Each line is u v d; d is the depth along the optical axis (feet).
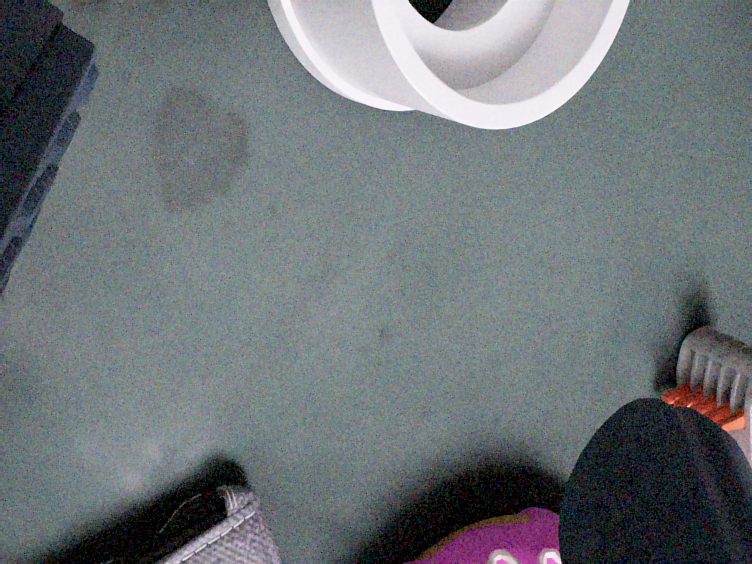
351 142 0.726
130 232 0.662
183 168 0.669
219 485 0.740
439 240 0.785
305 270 0.733
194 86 0.660
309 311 0.742
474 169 0.785
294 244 0.723
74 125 0.232
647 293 0.911
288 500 0.773
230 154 0.683
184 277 0.688
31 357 0.649
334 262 0.743
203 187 0.679
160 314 0.685
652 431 0.295
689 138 0.891
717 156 0.914
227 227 0.695
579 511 0.316
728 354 0.902
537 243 0.834
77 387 0.669
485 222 0.802
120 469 0.698
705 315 0.956
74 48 0.231
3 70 0.204
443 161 0.769
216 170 0.681
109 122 0.638
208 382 0.715
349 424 0.784
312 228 0.727
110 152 0.643
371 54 0.582
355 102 0.720
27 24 0.221
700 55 0.874
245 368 0.727
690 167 0.900
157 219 0.669
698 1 0.858
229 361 0.720
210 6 0.652
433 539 0.854
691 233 0.921
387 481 0.815
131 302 0.673
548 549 0.789
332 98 0.711
